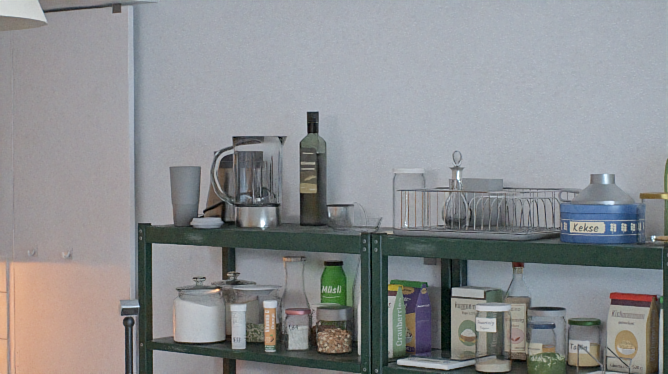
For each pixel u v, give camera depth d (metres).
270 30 4.463
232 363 4.548
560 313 3.549
